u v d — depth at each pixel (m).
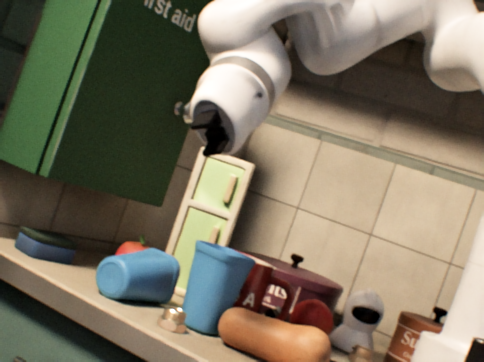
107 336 0.850
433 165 1.327
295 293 1.168
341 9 0.803
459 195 1.284
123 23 0.965
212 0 1.098
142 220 1.294
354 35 0.819
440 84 0.881
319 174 1.416
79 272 1.007
